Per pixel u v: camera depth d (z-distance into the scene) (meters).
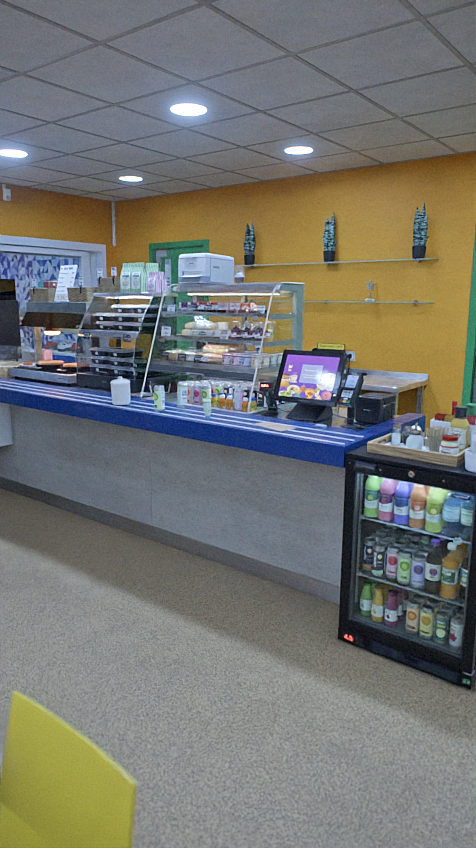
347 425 3.082
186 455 3.617
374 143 4.252
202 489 3.580
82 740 1.003
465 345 4.712
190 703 2.340
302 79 3.030
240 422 3.086
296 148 4.378
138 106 3.470
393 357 5.090
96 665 2.579
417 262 4.810
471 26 2.435
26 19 2.399
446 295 4.742
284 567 3.291
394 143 4.249
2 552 3.723
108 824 0.949
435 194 4.674
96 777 0.975
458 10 2.302
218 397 3.680
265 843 1.739
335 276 5.303
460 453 2.415
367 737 2.164
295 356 3.334
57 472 4.463
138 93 3.251
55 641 2.758
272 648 2.714
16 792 1.111
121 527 4.100
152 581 3.352
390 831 1.781
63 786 1.032
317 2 2.247
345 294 5.271
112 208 6.838
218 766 2.025
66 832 1.024
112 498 4.114
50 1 2.252
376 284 5.082
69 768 1.023
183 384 3.428
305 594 3.214
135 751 2.090
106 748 2.103
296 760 2.054
